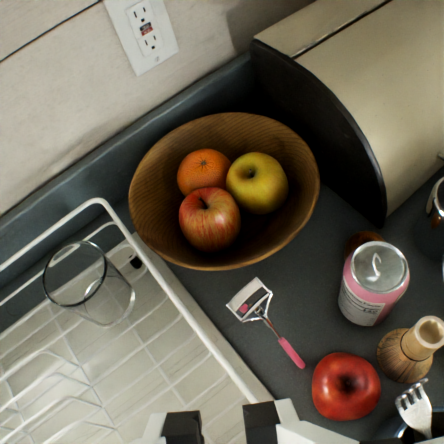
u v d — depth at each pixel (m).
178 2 0.464
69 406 0.449
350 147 0.440
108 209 0.433
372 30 0.450
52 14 0.380
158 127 0.555
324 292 0.474
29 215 0.510
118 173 0.565
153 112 0.548
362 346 0.433
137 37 0.454
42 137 0.473
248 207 0.478
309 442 0.084
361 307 0.379
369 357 0.425
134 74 0.498
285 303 0.477
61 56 0.419
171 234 0.509
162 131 0.565
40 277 0.560
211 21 0.514
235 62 0.573
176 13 0.473
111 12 0.413
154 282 0.516
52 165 0.510
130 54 0.466
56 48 0.409
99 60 0.453
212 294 0.500
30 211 0.507
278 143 0.526
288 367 0.437
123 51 0.465
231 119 0.542
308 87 0.432
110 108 0.510
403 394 0.248
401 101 0.434
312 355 0.439
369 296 0.356
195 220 0.445
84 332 0.497
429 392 0.392
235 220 0.463
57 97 0.450
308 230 0.521
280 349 0.449
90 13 0.406
